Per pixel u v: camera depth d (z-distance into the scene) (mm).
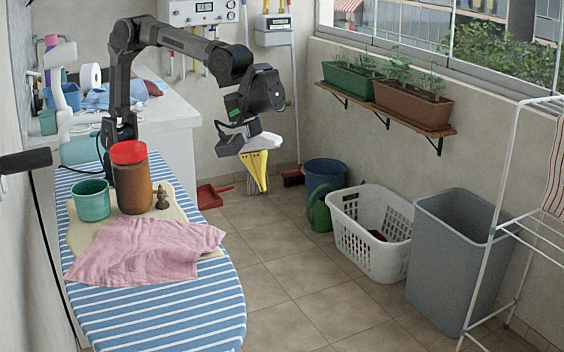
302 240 2576
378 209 2603
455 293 1764
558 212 1266
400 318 1986
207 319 728
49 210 1476
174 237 945
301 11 2960
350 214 2842
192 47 883
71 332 1650
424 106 1979
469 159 1992
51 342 1041
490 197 1913
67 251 881
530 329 1762
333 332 1916
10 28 1210
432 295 1904
